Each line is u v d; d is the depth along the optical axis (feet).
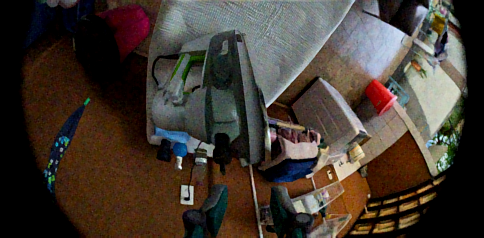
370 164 5.234
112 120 1.854
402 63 5.773
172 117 0.469
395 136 4.371
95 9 2.252
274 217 0.208
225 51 0.674
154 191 1.486
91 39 1.455
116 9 1.944
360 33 4.107
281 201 0.222
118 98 2.254
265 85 1.366
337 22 0.970
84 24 1.162
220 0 0.815
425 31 3.628
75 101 1.351
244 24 0.950
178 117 0.471
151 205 1.255
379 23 3.746
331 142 3.687
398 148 3.843
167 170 1.934
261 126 0.426
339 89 6.224
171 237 0.954
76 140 0.992
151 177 1.649
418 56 5.161
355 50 4.660
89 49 1.557
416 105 4.940
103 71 1.881
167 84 0.617
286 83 1.362
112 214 0.666
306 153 2.684
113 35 1.671
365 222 1.944
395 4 1.787
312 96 5.201
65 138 0.488
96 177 0.923
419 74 5.018
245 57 0.633
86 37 1.380
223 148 0.389
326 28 1.012
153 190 1.490
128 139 1.862
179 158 1.770
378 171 4.437
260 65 1.198
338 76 5.564
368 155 5.675
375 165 4.860
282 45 1.096
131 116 2.224
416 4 1.202
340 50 4.607
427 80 4.043
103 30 1.437
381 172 4.199
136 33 2.562
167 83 0.625
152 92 1.252
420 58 4.924
